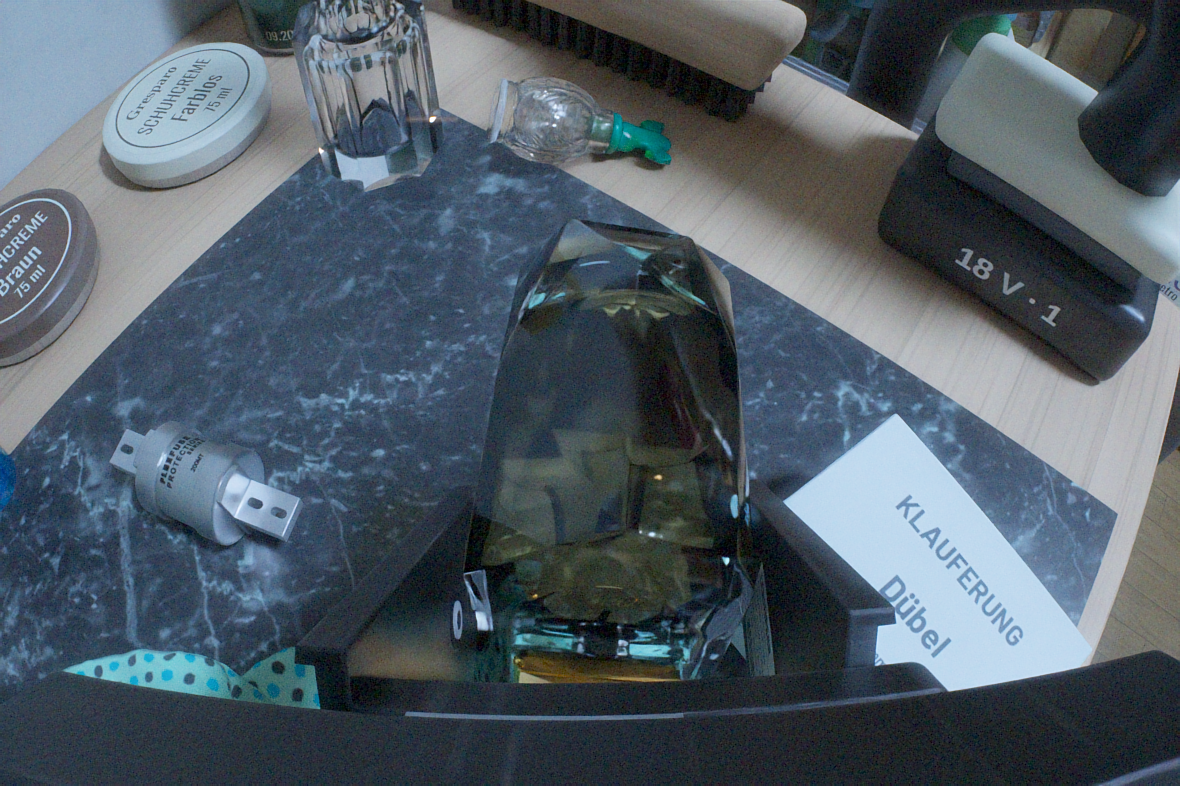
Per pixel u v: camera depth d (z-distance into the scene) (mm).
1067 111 232
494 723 55
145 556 229
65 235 271
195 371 263
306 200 301
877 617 70
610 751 51
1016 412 259
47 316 258
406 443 251
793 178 310
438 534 107
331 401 258
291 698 208
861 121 329
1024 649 173
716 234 295
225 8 376
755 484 137
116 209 304
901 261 290
